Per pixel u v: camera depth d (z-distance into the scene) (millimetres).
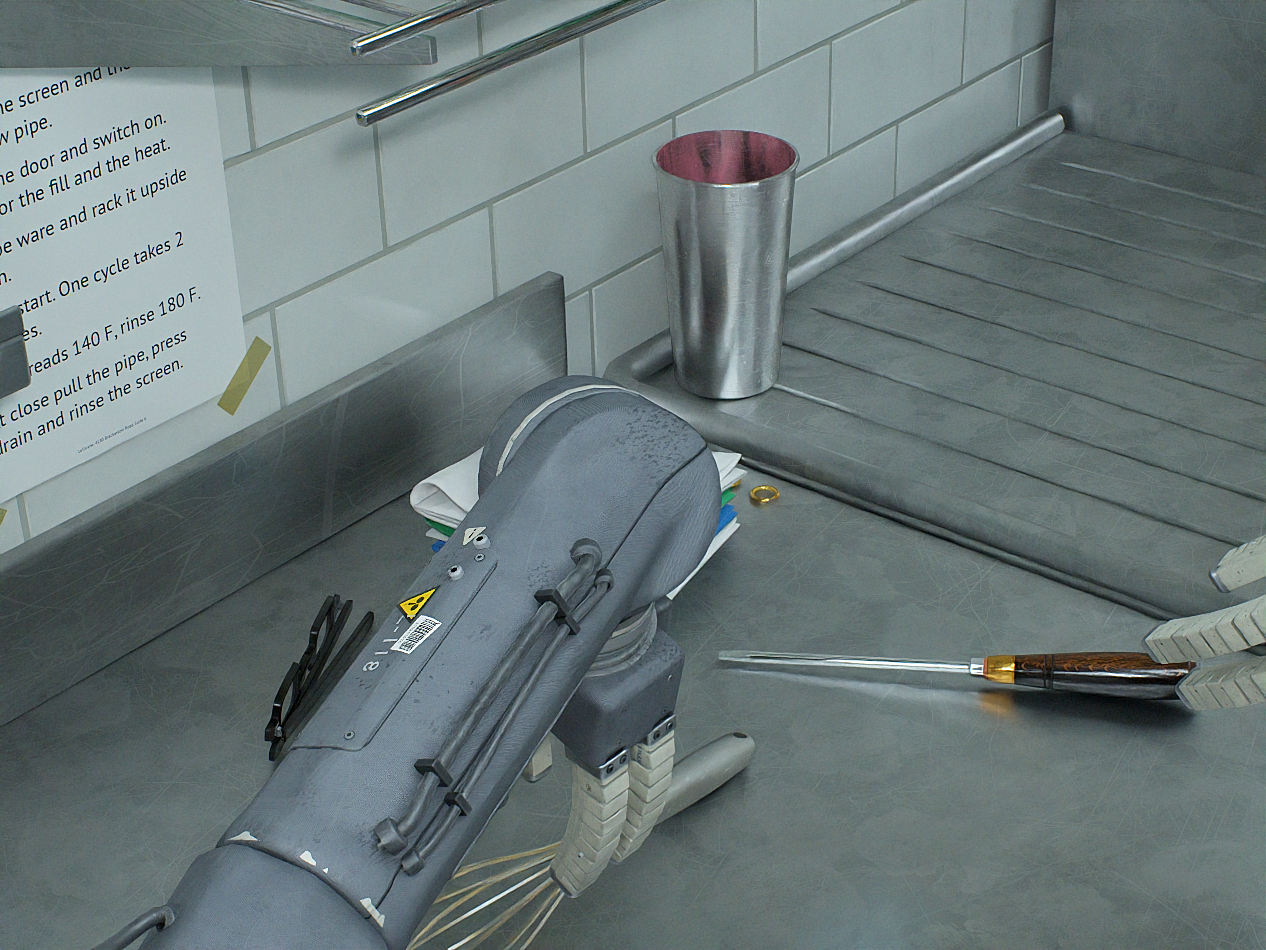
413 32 834
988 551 1494
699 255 1614
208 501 1424
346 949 794
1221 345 1727
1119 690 1331
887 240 1915
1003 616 1424
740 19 1741
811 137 1866
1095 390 1677
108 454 1373
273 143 1403
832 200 1921
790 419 1650
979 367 1713
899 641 1403
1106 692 1334
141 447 1392
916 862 1222
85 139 1283
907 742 1314
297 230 1440
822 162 1893
